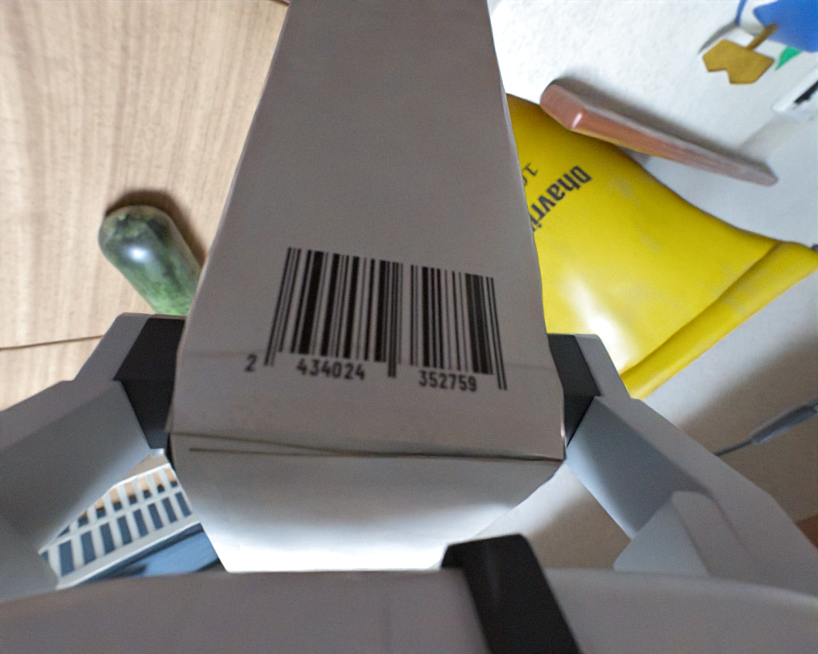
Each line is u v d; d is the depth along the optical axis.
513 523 0.796
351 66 0.105
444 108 0.104
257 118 0.089
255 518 0.086
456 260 0.078
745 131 0.517
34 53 0.288
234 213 0.074
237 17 0.323
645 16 0.273
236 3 0.317
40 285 0.385
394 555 0.116
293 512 0.083
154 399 0.075
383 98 0.101
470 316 0.072
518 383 0.068
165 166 0.368
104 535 0.664
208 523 0.090
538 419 0.065
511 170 0.097
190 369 0.059
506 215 0.088
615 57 0.284
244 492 0.073
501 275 0.079
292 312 0.066
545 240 0.462
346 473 0.066
